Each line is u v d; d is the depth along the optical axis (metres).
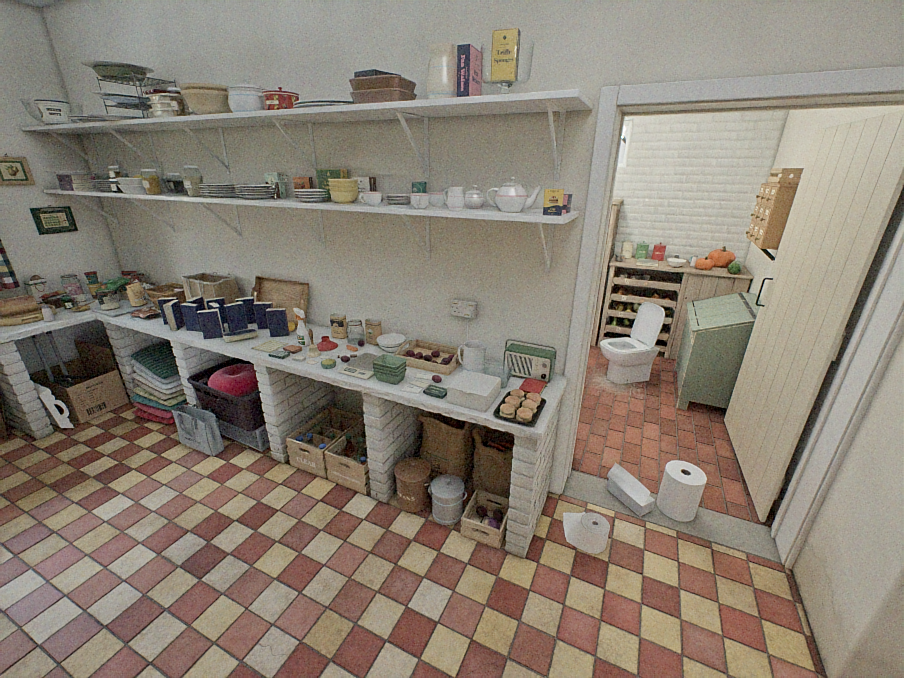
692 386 3.180
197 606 1.773
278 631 1.681
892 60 1.279
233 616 1.735
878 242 1.626
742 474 2.580
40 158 3.028
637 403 3.360
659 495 2.311
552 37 1.643
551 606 1.787
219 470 2.572
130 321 2.824
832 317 1.837
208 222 2.914
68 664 1.562
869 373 1.583
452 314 2.259
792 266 2.353
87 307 3.038
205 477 2.512
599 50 1.591
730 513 2.285
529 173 1.861
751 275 3.630
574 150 1.750
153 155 2.912
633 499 2.277
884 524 1.388
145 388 3.063
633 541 2.104
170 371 3.002
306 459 2.522
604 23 1.556
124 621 1.711
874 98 1.376
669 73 1.524
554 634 1.679
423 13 1.819
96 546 2.049
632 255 4.439
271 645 1.631
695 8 1.432
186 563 1.965
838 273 1.849
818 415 1.983
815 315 1.993
